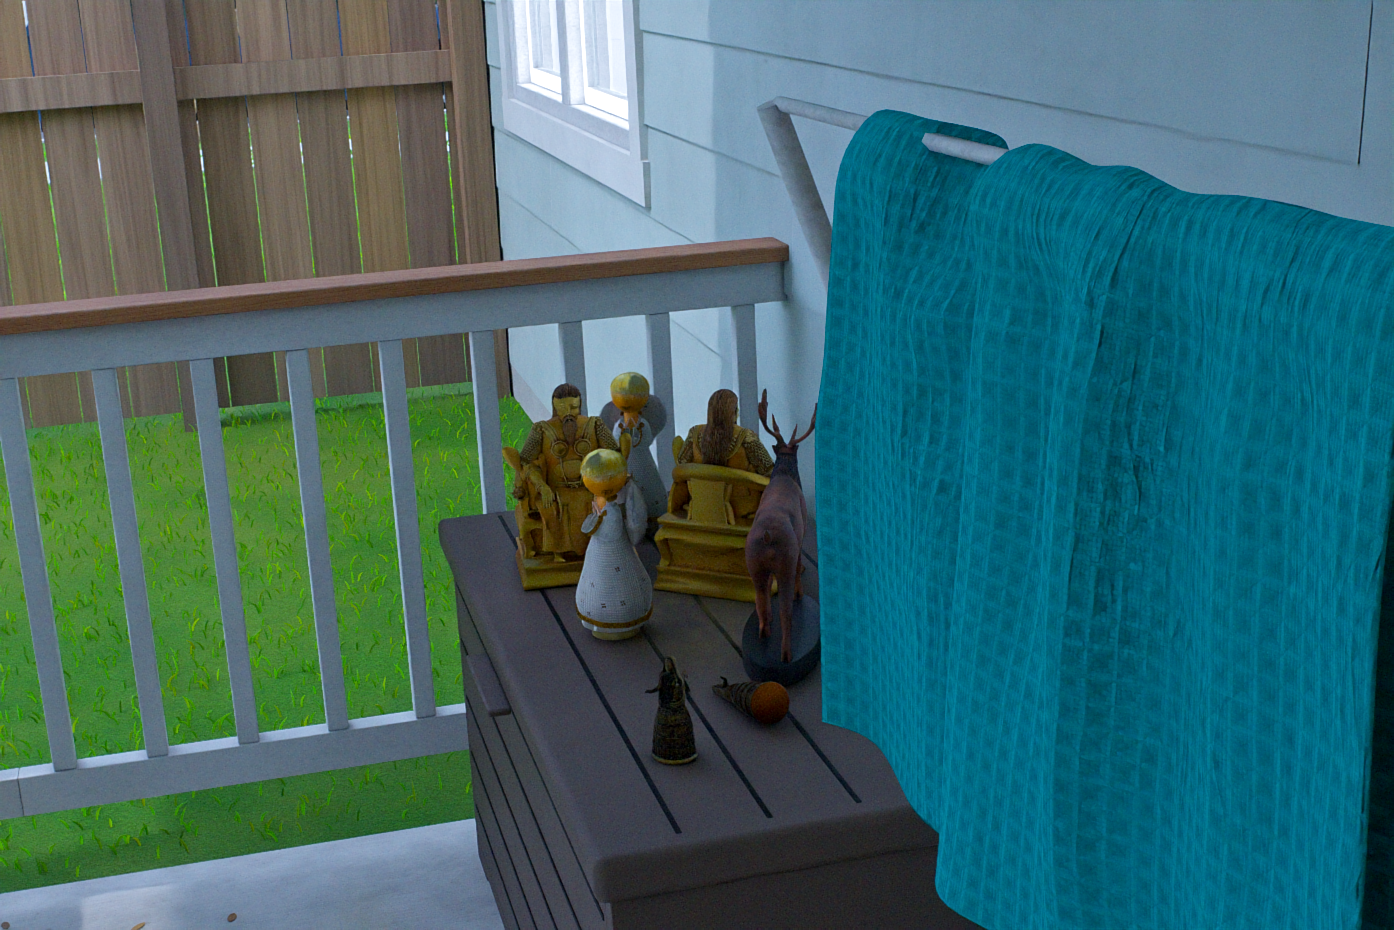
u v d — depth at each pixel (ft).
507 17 16.057
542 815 6.816
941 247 2.206
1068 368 1.774
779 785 5.926
